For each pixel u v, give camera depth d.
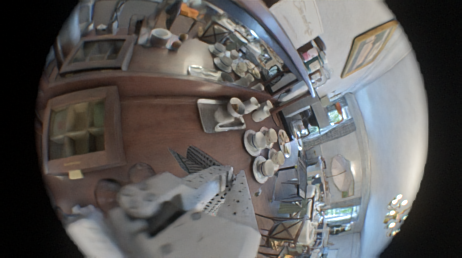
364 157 2.426
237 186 0.070
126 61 0.160
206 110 0.465
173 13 0.119
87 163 0.082
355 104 2.702
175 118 0.361
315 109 0.750
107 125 0.141
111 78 0.159
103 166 0.122
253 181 0.493
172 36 0.171
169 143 0.318
